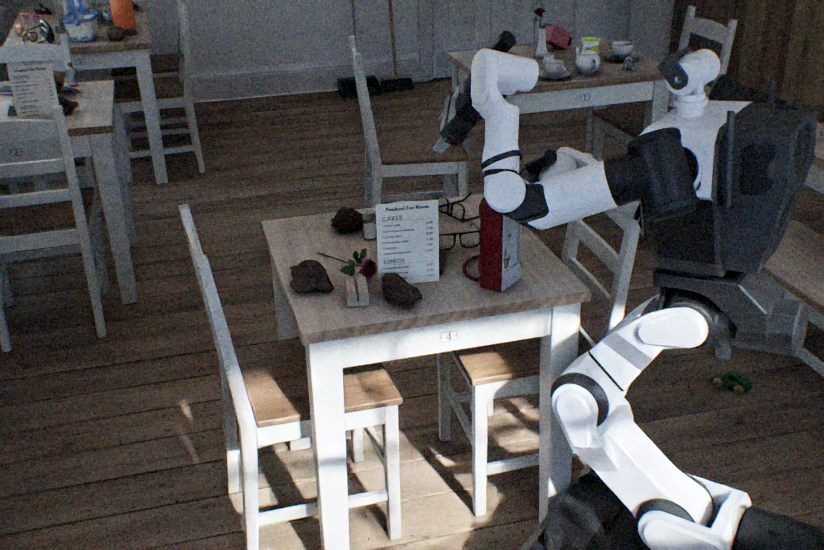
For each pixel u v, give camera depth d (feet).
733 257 6.253
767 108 6.272
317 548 8.751
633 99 13.709
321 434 7.655
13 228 11.726
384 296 7.570
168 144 19.427
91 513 9.300
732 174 6.029
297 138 19.568
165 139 19.710
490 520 9.019
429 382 11.185
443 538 8.820
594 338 11.991
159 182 17.319
